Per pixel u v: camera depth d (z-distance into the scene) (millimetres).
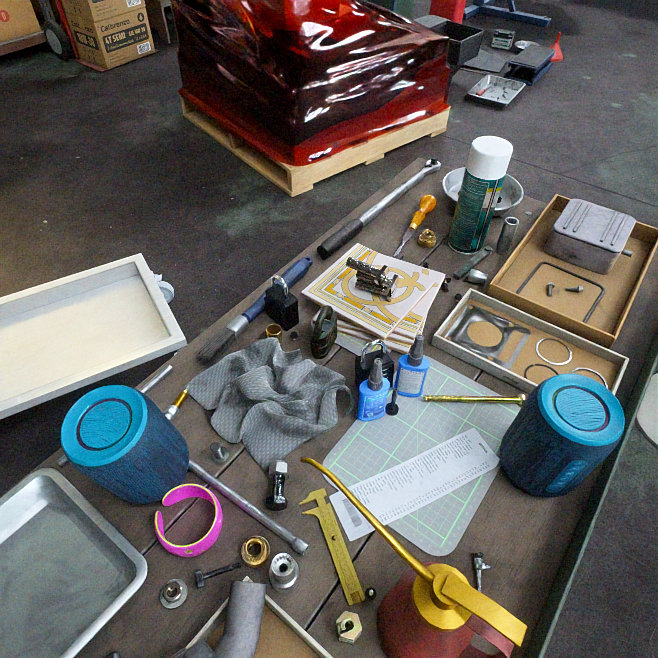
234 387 654
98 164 2095
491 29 3256
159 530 532
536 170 2091
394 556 527
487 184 755
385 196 977
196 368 691
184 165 2096
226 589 504
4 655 462
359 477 583
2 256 1693
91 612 486
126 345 1255
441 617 380
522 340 723
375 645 473
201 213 1868
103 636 476
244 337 729
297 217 1855
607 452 480
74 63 2821
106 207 1889
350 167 2052
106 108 2446
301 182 1923
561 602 453
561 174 2071
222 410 636
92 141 2226
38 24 2813
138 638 475
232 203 1913
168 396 659
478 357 680
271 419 603
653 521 1106
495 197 779
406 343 707
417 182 993
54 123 2337
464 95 2578
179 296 1570
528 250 862
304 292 742
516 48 2965
